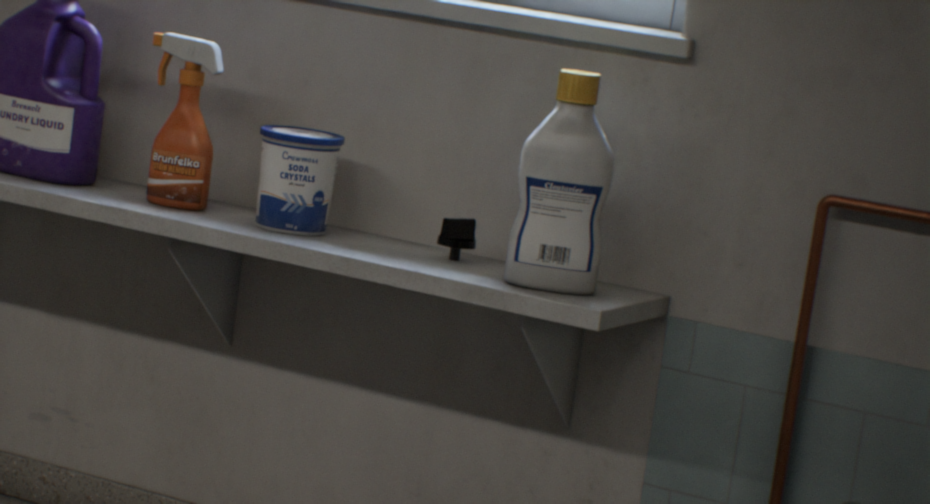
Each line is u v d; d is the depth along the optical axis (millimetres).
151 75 3646
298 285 3558
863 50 3153
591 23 3306
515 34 3372
